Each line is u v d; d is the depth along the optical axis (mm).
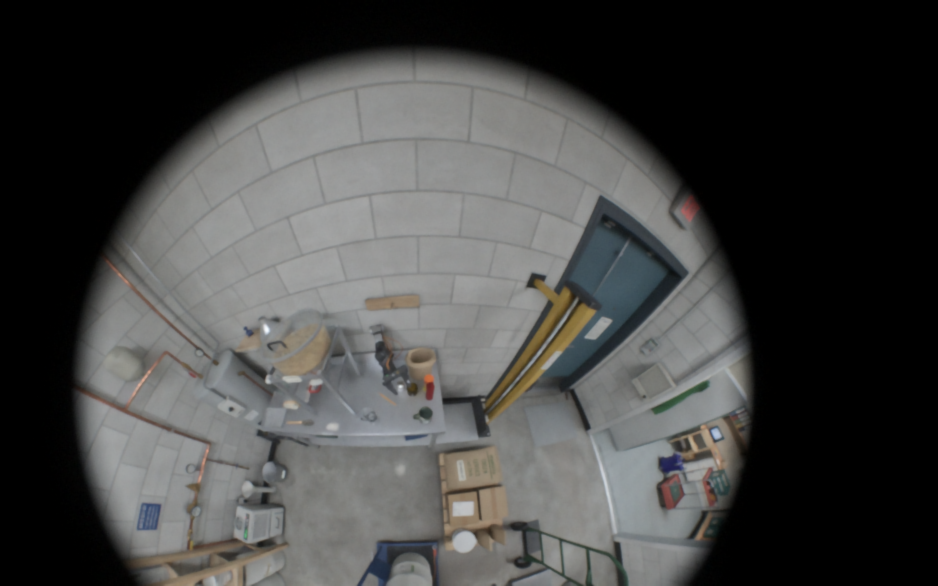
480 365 1483
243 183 236
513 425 1903
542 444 1725
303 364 654
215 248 398
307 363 668
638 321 814
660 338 679
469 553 1181
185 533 424
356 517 1419
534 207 412
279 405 1157
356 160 297
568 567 879
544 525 1220
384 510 1468
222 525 768
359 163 309
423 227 555
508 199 410
